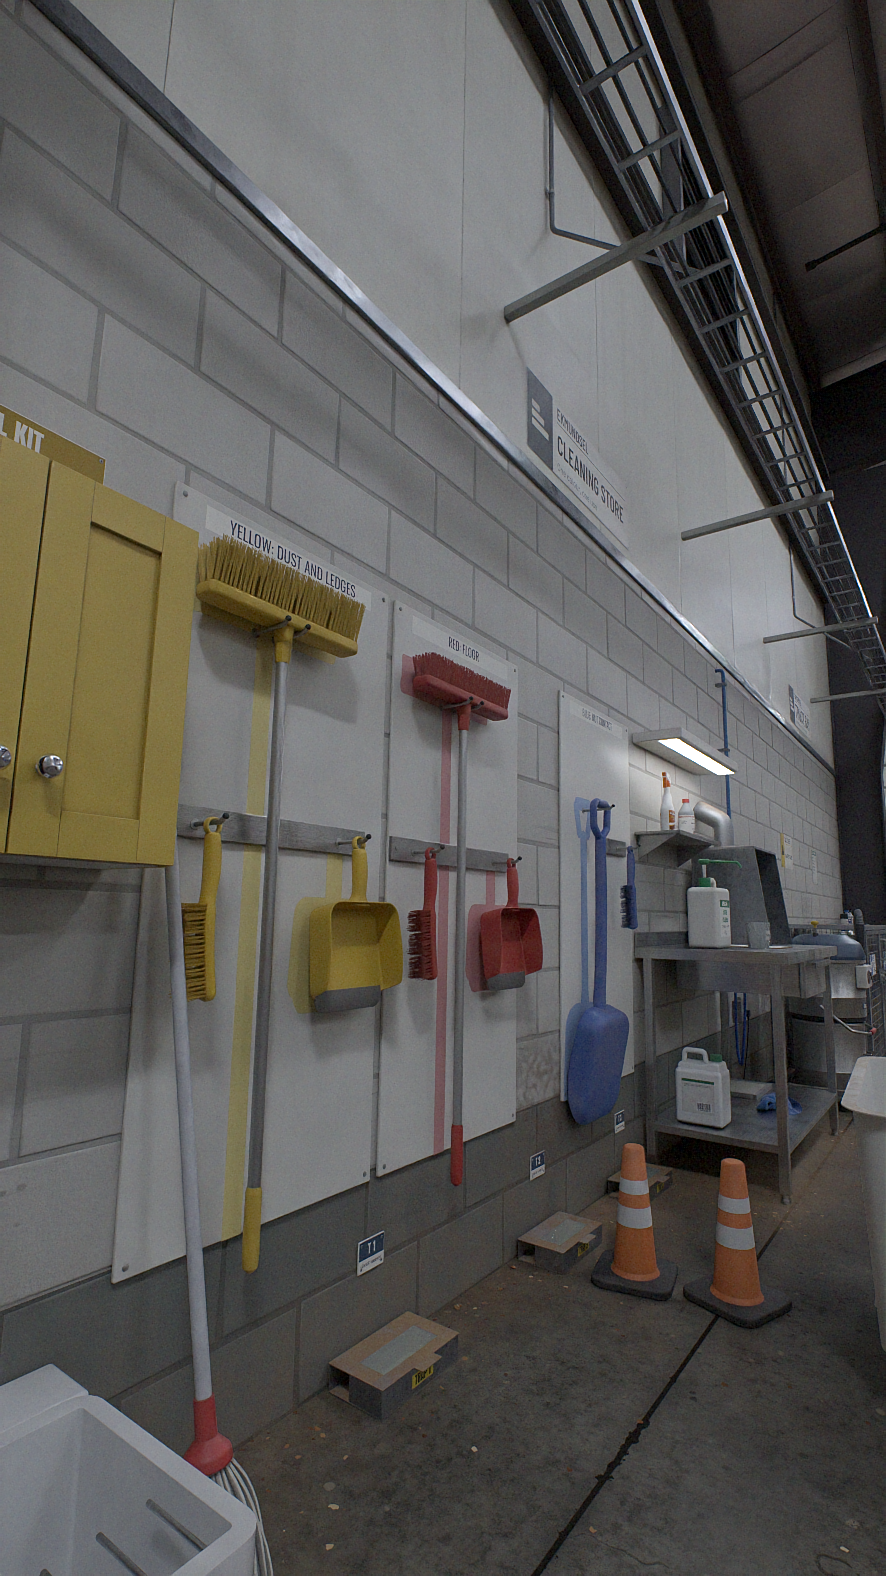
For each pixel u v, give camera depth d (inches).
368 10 82.12
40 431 48.32
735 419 207.30
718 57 214.69
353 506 73.67
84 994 48.19
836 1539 47.40
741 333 232.47
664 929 135.28
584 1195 102.34
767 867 153.65
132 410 54.23
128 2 56.31
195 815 55.10
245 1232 53.50
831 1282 82.22
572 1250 85.37
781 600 249.98
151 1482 36.32
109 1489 38.10
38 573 39.83
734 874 140.52
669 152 172.54
